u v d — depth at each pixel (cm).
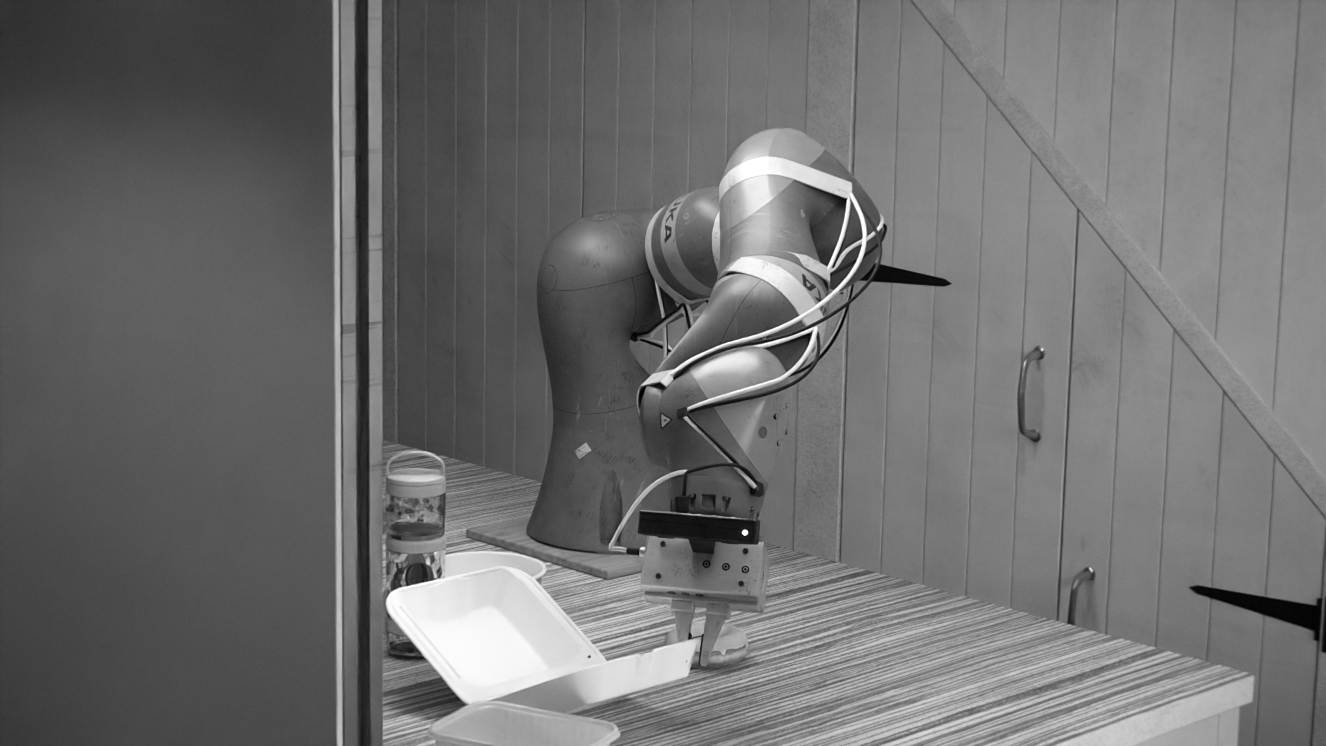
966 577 381.6
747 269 273.9
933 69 374.6
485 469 377.0
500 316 458.5
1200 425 346.1
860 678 274.6
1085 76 353.9
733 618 297.6
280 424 187.5
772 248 276.2
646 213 324.7
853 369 393.9
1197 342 344.4
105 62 200.4
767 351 263.1
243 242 188.4
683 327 422.1
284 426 187.1
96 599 211.5
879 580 316.3
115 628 209.6
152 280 198.8
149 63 195.5
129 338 202.5
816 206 285.5
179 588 201.2
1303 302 331.6
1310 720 338.3
